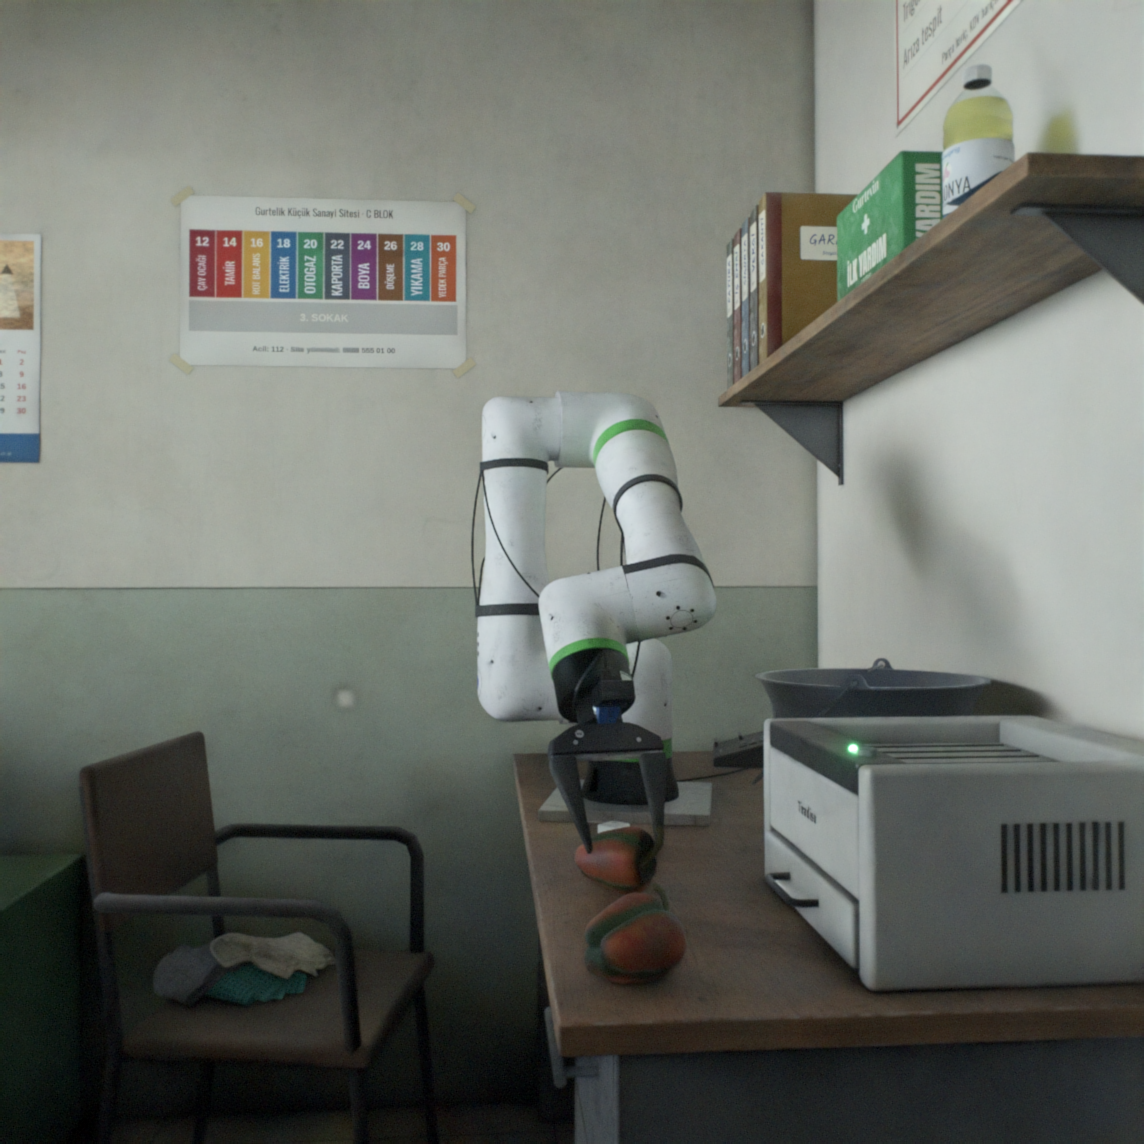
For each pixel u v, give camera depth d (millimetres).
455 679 2310
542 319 2340
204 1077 1957
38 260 2259
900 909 946
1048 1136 931
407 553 2308
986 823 953
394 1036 2285
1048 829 957
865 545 2076
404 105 2327
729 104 2382
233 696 2274
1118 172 985
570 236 2349
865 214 1606
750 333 2016
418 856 1958
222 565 2278
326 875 2281
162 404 2275
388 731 2297
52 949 2082
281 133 2305
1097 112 1290
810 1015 899
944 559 1719
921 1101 923
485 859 2307
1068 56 1354
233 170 2296
